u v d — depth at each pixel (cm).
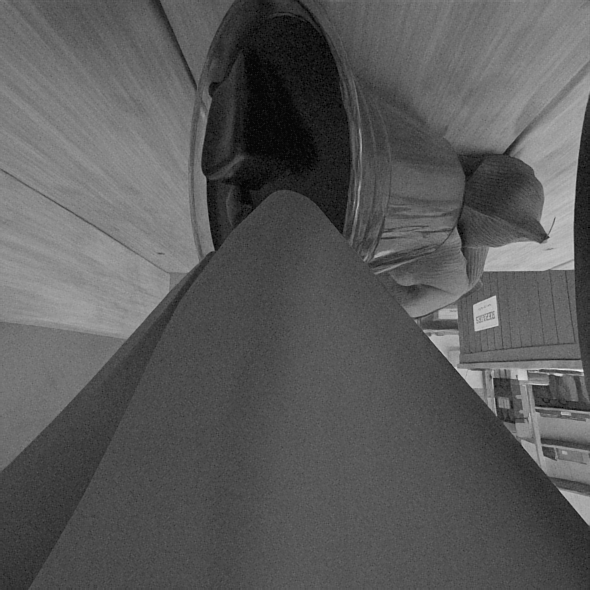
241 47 12.7
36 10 13.2
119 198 25.2
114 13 12.7
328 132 9.9
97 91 15.8
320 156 10.2
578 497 460.3
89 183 23.3
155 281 40.0
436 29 12.8
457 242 21.0
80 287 27.9
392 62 13.9
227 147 10.9
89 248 29.0
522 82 15.2
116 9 12.6
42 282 24.5
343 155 9.5
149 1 12.2
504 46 13.6
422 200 13.1
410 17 12.4
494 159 18.7
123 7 12.5
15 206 22.8
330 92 9.7
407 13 12.2
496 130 17.7
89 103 16.6
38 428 27.8
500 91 15.5
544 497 5.1
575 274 9.2
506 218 18.2
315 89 10.1
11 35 14.2
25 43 14.4
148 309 38.4
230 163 11.1
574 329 169.2
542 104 16.4
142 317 37.2
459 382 5.3
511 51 13.9
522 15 12.8
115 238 32.9
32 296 23.7
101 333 31.7
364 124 9.8
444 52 13.6
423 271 22.8
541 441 446.8
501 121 17.2
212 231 15.9
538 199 19.0
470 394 5.5
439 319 478.0
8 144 20.2
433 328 500.5
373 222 10.8
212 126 12.1
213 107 12.4
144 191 24.1
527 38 13.5
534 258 36.7
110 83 15.4
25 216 23.4
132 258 35.3
